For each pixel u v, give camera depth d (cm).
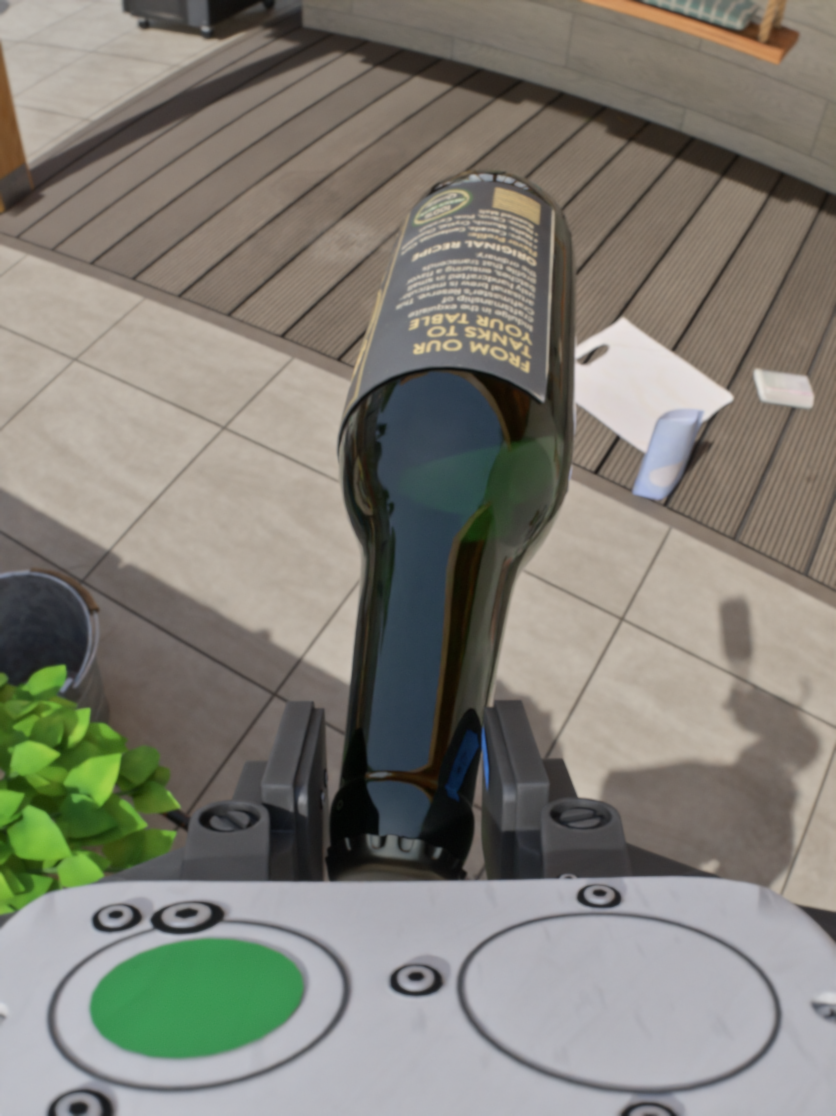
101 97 269.2
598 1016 8.0
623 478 188.8
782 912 10.1
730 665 167.1
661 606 172.8
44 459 182.3
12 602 141.6
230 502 178.9
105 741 58.9
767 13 178.7
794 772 156.6
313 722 17.0
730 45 186.9
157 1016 7.8
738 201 251.1
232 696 157.2
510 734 16.3
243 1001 8.1
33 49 295.6
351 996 8.2
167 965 8.6
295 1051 7.4
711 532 183.0
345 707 157.7
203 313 208.1
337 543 175.3
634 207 246.6
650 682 164.2
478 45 280.1
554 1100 6.9
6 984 8.3
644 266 228.6
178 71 279.6
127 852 56.1
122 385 194.4
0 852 47.5
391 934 9.4
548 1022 7.9
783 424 201.3
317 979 8.5
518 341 22.2
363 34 295.3
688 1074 7.2
